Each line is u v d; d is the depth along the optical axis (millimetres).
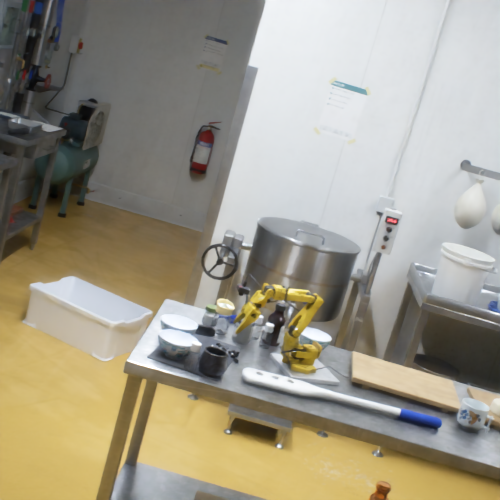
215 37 7904
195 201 8226
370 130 4817
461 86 4735
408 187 4867
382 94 4772
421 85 4729
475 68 4711
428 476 4387
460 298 4319
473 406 2725
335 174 4880
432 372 4520
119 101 8081
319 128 4832
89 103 7683
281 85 4799
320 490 3932
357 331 4373
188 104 8044
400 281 4980
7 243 6226
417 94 4760
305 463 4152
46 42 6611
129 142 8154
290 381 2603
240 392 2475
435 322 5015
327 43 4737
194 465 3837
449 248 4488
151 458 3792
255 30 7867
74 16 7653
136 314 4998
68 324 4745
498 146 4788
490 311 4246
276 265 4357
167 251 7217
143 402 3147
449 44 4695
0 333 4650
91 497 3369
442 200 4869
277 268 4355
